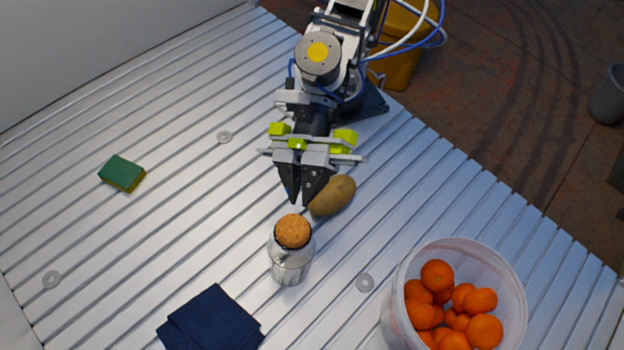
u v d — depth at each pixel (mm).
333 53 465
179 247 693
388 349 641
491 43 2298
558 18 2564
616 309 695
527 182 1748
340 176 746
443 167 843
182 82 913
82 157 776
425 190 806
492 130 1903
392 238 753
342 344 629
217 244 703
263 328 631
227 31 1026
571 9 2663
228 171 789
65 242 675
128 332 617
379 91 928
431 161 849
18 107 786
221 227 723
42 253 659
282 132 567
